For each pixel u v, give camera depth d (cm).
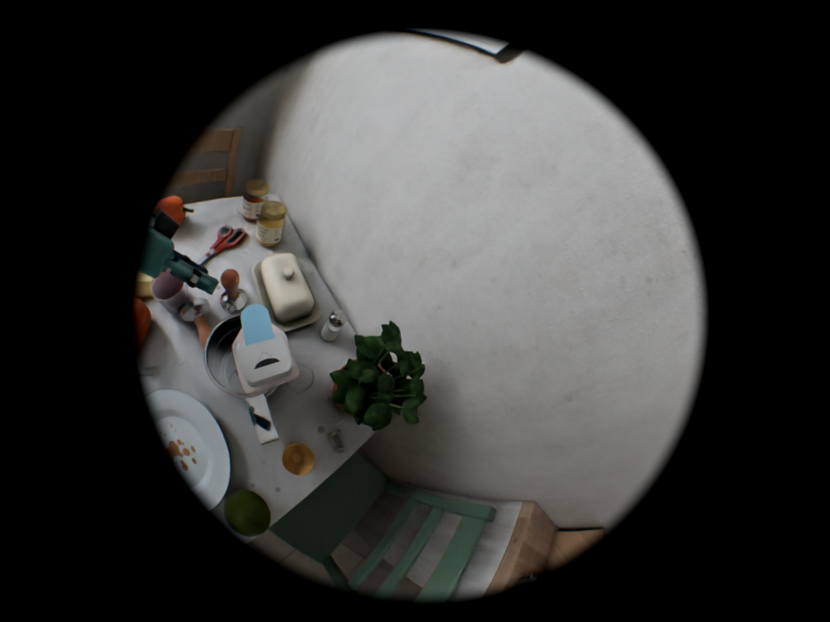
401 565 20.7
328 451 27.4
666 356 12.5
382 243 31.6
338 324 33.5
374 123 23.1
